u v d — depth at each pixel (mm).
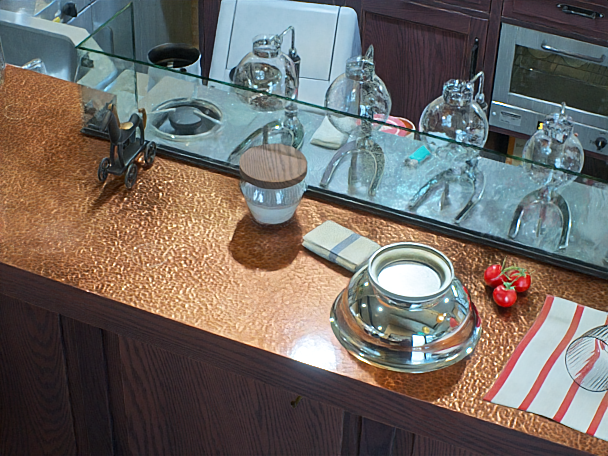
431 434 1716
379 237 1979
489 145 3531
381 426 2059
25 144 2167
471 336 1782
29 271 1882
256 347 1763
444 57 3317
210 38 3597
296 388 1777
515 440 1655
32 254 1916
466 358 1756
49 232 1963
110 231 1970
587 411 1673
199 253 1932
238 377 2145
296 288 1870
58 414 2440
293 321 1809
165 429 2318
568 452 1627
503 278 1863
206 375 2178
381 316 1730
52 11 3135
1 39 3032
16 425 2529
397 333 1720
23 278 1898
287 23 3024
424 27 3290
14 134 2192
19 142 2171
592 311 1844
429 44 3314
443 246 1965
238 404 2186
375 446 2093
